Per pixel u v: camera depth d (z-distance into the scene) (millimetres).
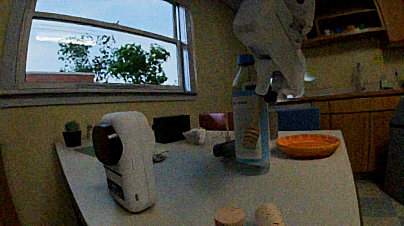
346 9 1607
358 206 128
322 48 1924
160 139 678
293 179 238
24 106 681
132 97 1215
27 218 595
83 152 524
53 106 814
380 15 1142
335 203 149
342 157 279
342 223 114
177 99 1544
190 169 346
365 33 1382
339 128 1421
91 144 717
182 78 1707
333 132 519
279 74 257
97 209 186
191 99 1677
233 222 115
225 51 2232
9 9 553
